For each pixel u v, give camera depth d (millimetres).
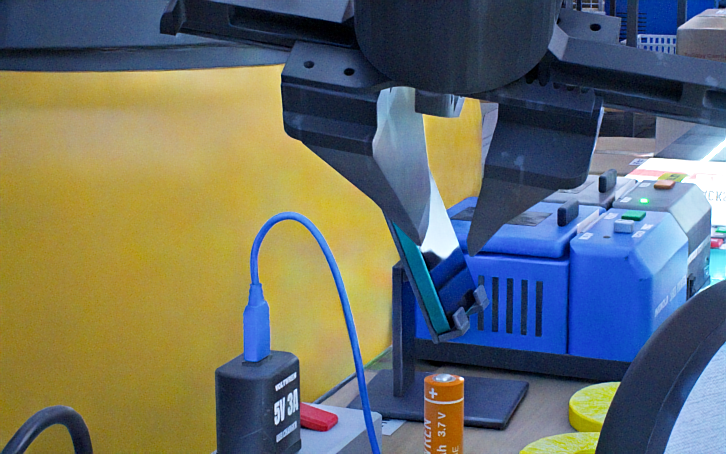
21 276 1793
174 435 1838
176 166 1776
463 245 946
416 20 418
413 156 501
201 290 1810
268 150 1810
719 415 539
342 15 461
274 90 1819
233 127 1797
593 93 448
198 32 480
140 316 1802
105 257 1784
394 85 455
